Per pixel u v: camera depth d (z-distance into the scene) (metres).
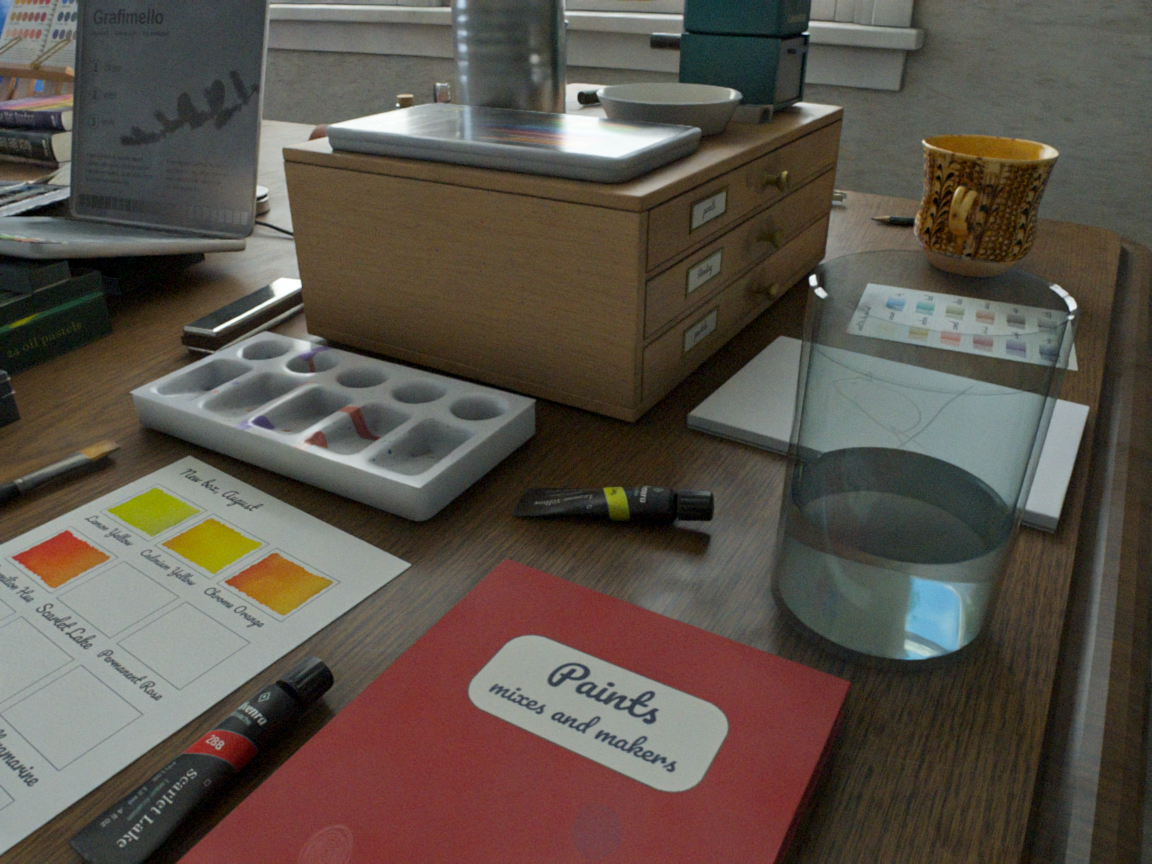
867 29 1.141
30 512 0.388
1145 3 1.008
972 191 0.626
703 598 0.339
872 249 0.740
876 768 0.267
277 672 0.303
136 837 0.237
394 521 0.384
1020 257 0.664
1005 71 1.116
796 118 0.599
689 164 0.463
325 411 0.457
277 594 0.339
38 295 0.528
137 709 0.286
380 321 0.523
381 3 1.606
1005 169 0.620
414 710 0.268
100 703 0.288
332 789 0.242
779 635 0.321
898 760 0.270
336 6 1.594
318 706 0.289
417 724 0.263
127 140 0.723
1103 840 0.252
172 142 0.707
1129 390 0.522
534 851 0.225
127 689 0.294
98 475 0.417
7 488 0.392
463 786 0.243
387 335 0.525
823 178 0.647
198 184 0.703
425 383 0.462
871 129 1.232
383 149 0.478
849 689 0.277
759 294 0.583
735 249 0.523
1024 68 1.103
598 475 0.418
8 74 1.346
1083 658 0.324
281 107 1.797
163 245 0.608
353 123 0.502
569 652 0.291
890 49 1.165
